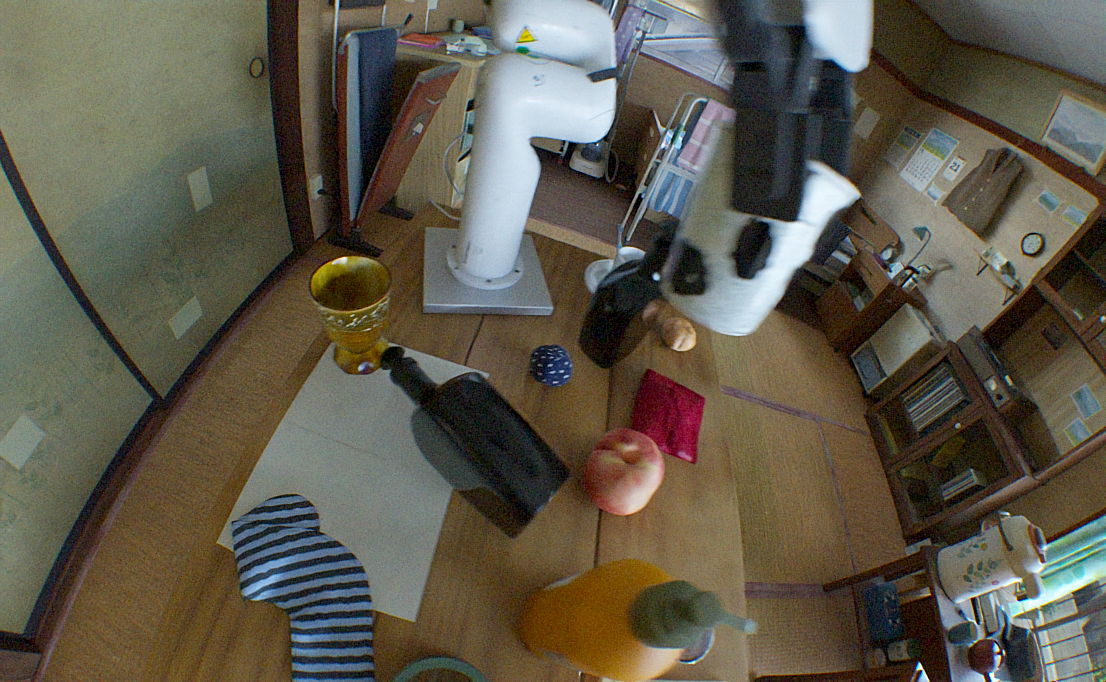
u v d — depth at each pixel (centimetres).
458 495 37.1
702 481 47.1
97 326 53.5
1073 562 69.7
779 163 11.1
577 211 231.0
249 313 114.7
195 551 23.6
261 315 116.2
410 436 39.4
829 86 14.9
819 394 189.3
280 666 21.1
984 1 96.0
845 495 146.3
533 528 37.2
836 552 124.6
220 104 70.9
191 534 67.4
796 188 11.6
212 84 64.9
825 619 104.2
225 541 25.5
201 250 84.9
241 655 20.2
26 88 20.1
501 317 55.2
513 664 28.0
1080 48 60.4
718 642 33.5
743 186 12.5
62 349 45.5
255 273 115.1
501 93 35.4
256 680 19.5
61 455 46.2
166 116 55.6
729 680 30.8
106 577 48.9
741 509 127.0
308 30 88.0
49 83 24.1
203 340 95.6
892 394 172.1
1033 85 106.6
